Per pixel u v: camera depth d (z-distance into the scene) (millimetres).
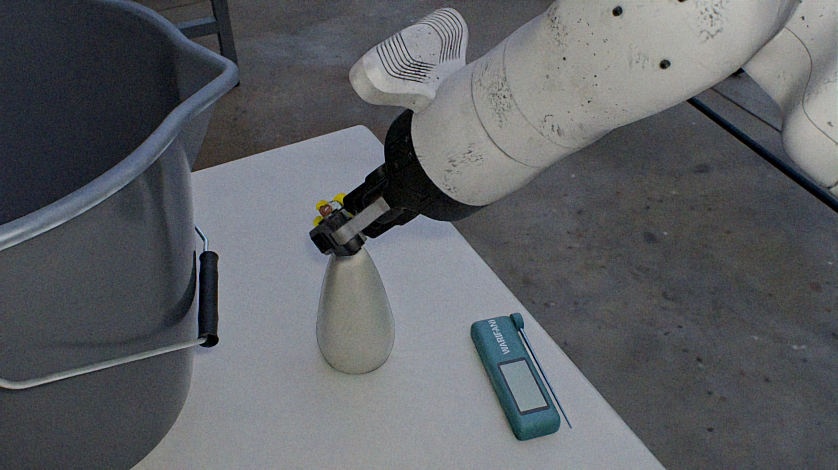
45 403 467
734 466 1440
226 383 651
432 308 713
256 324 700
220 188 848
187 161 508
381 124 2293
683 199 2024
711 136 2237
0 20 580
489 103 408
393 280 741
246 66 2553
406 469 589
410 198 473
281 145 2217
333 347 635
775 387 1573
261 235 790
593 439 608
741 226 1943
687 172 2110
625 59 334
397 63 438
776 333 1680
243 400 638
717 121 1911
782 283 1793
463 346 679
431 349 677
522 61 388
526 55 385
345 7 2873
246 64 2562
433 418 624
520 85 390
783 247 1884
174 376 566
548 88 378
